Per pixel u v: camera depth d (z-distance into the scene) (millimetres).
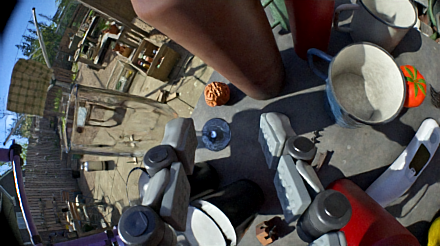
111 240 252
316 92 205
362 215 75
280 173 55
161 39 1878
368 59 131
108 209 2204
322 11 111
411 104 114
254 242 216
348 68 168
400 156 123
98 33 4152
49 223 1781
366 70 150
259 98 229
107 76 2692
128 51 1682
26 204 118
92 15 2138
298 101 216
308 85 212
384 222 55
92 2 1160
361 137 170
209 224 131
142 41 1590
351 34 177
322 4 103
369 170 158
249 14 87
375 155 157
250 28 97
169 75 1679
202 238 133
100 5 1265
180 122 69
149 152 55
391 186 116
